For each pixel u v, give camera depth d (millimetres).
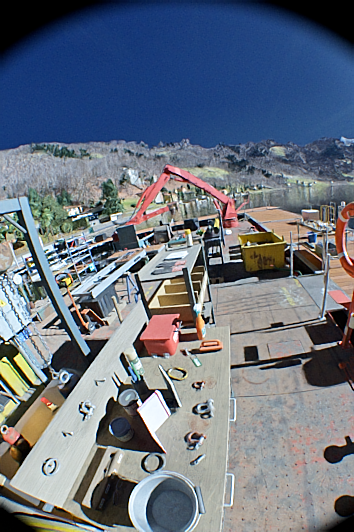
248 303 3215
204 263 2351
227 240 7744
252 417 1451
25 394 2028
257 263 4062
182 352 1285
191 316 1566
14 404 1822
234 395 1718
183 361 1204
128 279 4209
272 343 2237
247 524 680
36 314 3986
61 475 504
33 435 789
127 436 732
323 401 1358
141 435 768
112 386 987
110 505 461
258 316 2823
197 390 974
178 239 9240
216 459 612
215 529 359
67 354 2809
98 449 704
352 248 4374
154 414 769
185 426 785
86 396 784
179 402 876
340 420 1137
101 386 901
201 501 381
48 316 4362
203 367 1122
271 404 1516
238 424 1424
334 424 1130
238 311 3068
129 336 1256
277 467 995
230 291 3749
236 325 2753
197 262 5850
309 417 1276
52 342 3209
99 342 3003
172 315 1443
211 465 592
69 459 573
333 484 729
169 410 884
